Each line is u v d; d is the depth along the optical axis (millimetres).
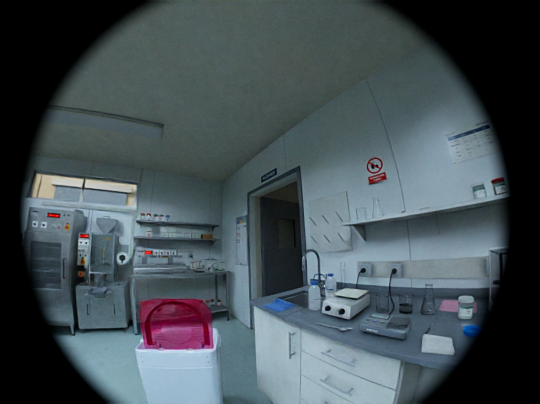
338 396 551
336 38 878
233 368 1418
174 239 2745
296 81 1304
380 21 684
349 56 1009
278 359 906
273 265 2686
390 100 1035
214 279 3256
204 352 741
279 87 1375
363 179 1239
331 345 645
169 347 1014
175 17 683
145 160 2475
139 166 2643
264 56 1063
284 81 1308
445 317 510
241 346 1857
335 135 1468
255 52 1026
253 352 1726
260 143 2300
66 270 1439
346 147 1372
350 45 915
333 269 1396
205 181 3484
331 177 1491
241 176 2991
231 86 1341
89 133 1563
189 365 704
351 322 698
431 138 824
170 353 693
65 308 1344
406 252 943
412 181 939
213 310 2577
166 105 1458
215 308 2675
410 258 917
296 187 3622
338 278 1346
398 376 396
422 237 869
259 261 2609
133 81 1091
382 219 900
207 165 2869
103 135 1676
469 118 612
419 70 817
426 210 703
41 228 1320
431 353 341
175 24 729
